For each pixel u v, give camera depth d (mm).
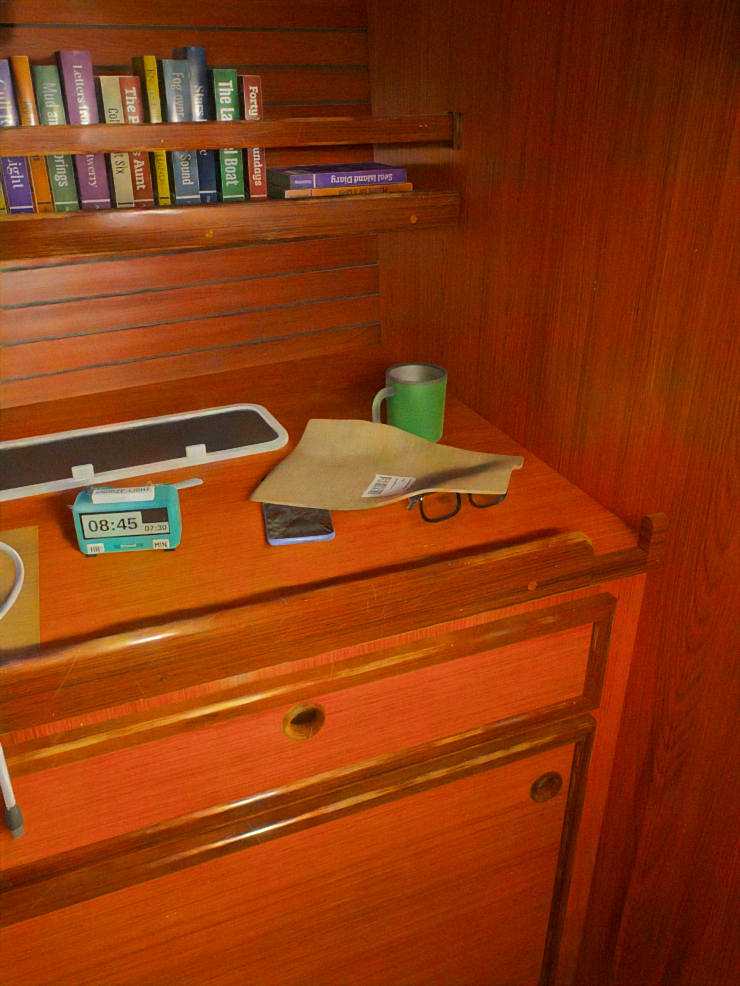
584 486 976
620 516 920
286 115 1306
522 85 957
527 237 1000
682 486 817
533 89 938
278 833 819
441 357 1280
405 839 908
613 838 1046
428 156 1208
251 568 831
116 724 703
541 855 1021
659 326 809
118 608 770
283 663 733
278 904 875
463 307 1185
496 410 1144
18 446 1091
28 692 649
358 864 896
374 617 749
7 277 1182
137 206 1047
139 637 669
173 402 1242
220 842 797
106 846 744
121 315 1271
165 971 853
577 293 925
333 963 955
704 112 712
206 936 854
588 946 1155
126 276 1259
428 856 937
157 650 677
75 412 1208
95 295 1251
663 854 951
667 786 922
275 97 1290
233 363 1379
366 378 1335
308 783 808
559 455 1015
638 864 1003
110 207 1017
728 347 731
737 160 687
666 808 931
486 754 896
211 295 1329
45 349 1233
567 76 877
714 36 688
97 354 1271
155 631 675
